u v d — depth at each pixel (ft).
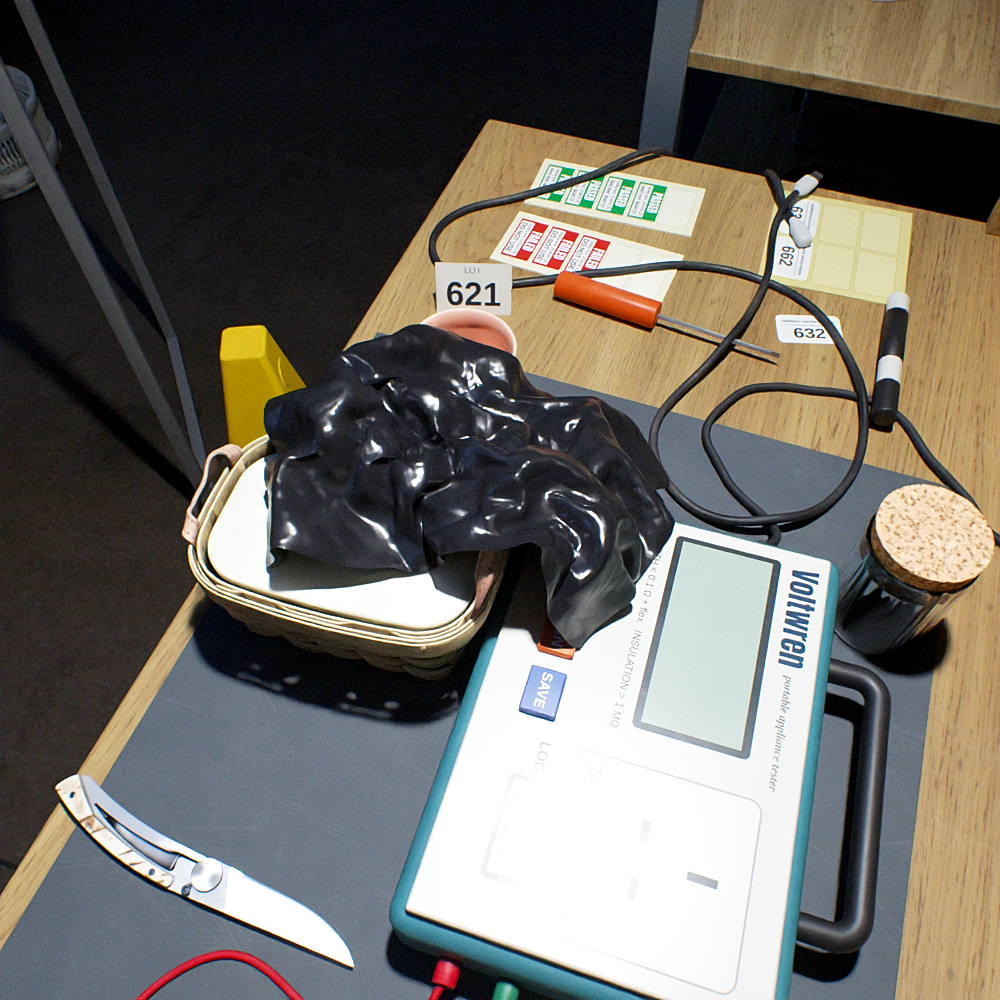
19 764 4.744
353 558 1.558
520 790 1.475
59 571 5.389
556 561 1.481
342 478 1.600
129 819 1.645
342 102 7.992
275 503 1.526
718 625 1.633
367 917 1.563
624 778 1.485
